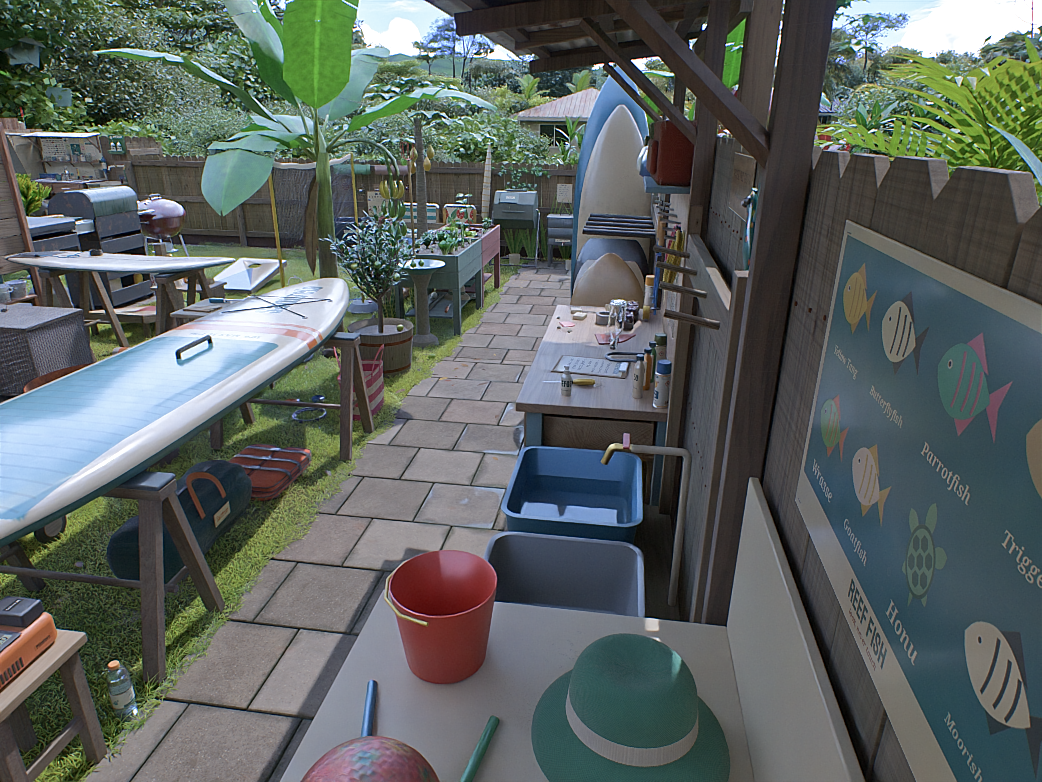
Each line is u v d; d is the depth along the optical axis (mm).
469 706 1030
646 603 1977
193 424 2487
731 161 1735
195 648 2507
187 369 2866
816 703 685
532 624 1201
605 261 4249
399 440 4186
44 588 2811
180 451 4000
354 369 3975
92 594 2796
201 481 3147
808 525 846
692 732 901
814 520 823
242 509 3328
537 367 2891
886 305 644
